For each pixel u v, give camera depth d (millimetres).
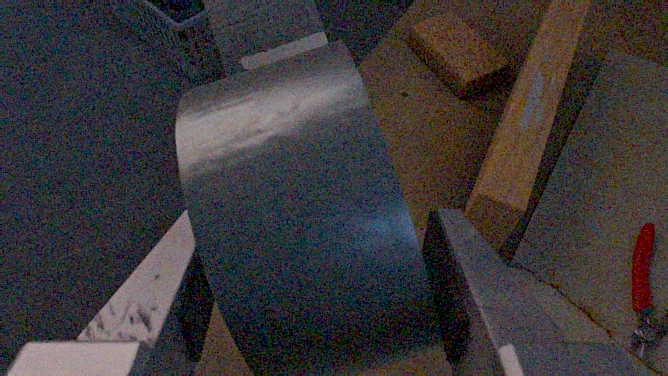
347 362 102
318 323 93
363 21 2048
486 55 544
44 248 1421
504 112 479
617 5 648
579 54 592
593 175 486
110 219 1480
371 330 95
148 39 1911
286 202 88
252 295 89
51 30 1964
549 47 462
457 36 561
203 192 90
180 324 88
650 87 558
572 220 455
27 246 1424
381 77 562
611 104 542
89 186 1546
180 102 107
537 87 430
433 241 108
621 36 613
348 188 88
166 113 1729
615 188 477
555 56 455
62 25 1983
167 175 1578
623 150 505
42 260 1400
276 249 88
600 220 456
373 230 88
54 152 1619
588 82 565
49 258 1404
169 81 1820
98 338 75
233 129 95
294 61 107
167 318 80
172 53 1809
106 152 1625
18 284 1358
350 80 96
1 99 1747
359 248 88
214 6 178
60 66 1850
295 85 99
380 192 87
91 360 67
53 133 1665
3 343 1267
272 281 89
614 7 646
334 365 101
